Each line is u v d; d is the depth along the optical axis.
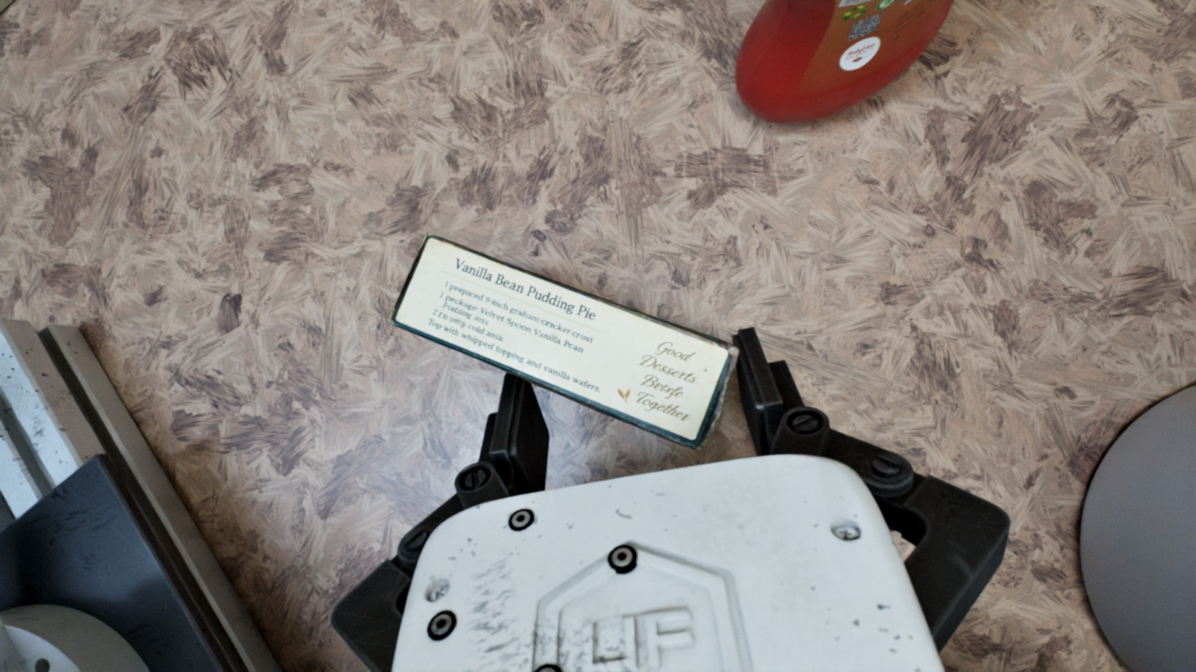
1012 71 0.269
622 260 0.287
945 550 0.134
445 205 0.302
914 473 0.154
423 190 0.305
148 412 0.316
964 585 0.127
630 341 0.195
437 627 0.121
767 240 0.278
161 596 0.256
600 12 0.299
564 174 0.295
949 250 0.267
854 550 0.116
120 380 0.320
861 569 0.113
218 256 0.318
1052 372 0.257
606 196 0.291
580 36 0.299
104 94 0.336
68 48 0.342
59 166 0.337
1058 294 0.259
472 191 0.301
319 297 0.308
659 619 0.112
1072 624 0.248
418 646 0.120
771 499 0.128
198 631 0.253
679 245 0.284
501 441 0.180
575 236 0.291
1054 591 0.250
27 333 0.295
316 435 0.302
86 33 0.342
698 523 0.127
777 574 0.114
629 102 0.293
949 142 0.271
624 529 0.130
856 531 0.121
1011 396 0.258
